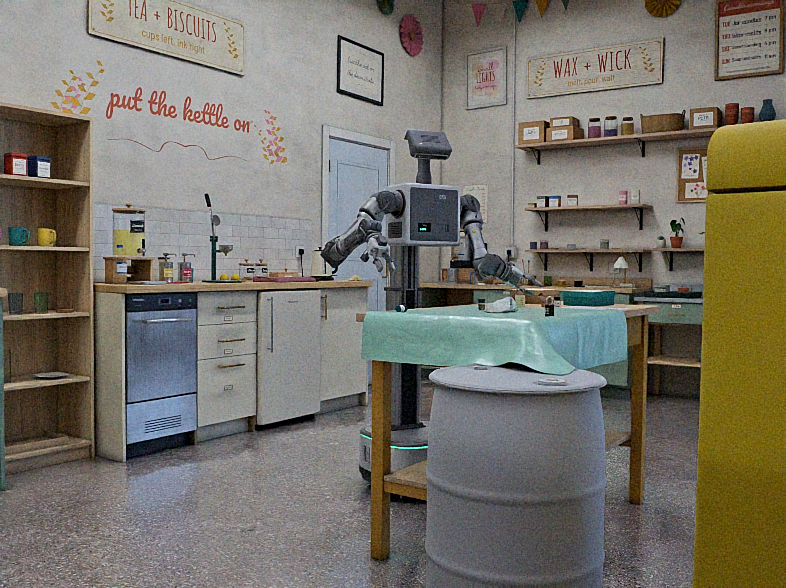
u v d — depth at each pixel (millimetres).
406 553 2728
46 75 4112
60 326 4161
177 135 4842
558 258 6730
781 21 5631
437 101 7322
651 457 4132
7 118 3900
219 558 2660
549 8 6722
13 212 3967
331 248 3125
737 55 5828
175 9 4773
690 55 6040
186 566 2584
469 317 2399
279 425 4886
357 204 6367
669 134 5910
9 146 3938
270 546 2782
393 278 3573
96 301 4025
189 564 2602
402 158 6872
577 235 6624
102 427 4020
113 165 4470
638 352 3297
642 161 6283
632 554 2727
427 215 3370
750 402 1424
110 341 3961
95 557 2648
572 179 6639
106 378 3989
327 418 5125
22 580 2440
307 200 5858
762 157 1409
